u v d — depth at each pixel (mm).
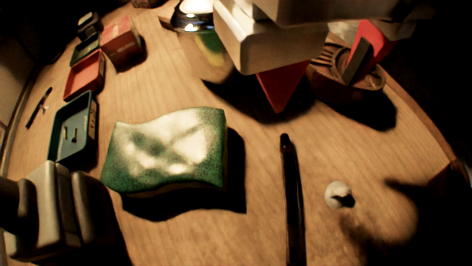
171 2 418
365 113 146
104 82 267
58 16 644
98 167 174
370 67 73
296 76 58
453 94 200
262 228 114
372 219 91
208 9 143
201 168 126
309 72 155
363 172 116
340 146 136
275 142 154
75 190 115
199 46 157
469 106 153
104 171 139
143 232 127
